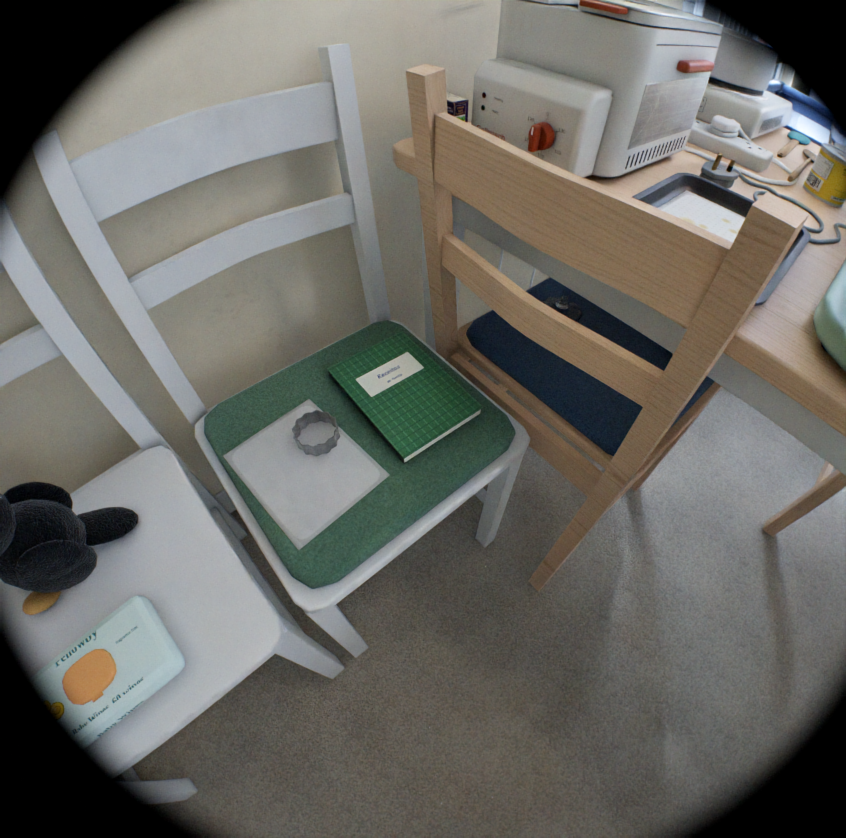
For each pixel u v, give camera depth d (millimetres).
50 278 488
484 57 721
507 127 524
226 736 752
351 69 523
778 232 249
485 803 705
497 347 740
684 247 314
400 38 602
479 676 842
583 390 686
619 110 458
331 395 666
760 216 252
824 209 564
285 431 622
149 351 559
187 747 732
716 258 302
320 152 645
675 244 318
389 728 780
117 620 442
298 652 575
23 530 404
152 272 515
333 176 688
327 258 786
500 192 415
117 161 423
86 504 561
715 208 513
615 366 452
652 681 835
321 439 615
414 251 928
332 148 654
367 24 556
